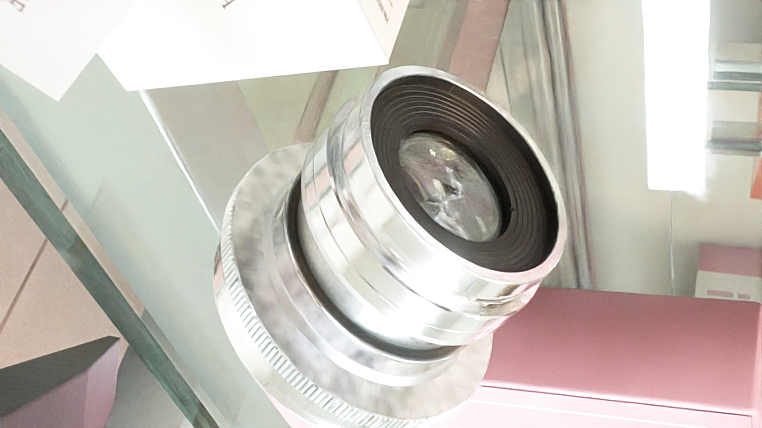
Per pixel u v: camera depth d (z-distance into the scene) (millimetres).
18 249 1738
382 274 161
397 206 157
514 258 171
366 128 163
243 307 174
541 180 186
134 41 159
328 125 174
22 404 106
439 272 159
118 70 166
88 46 71
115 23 69
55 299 1842
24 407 106
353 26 143
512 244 173
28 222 1756
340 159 167
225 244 180
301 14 144
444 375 189
